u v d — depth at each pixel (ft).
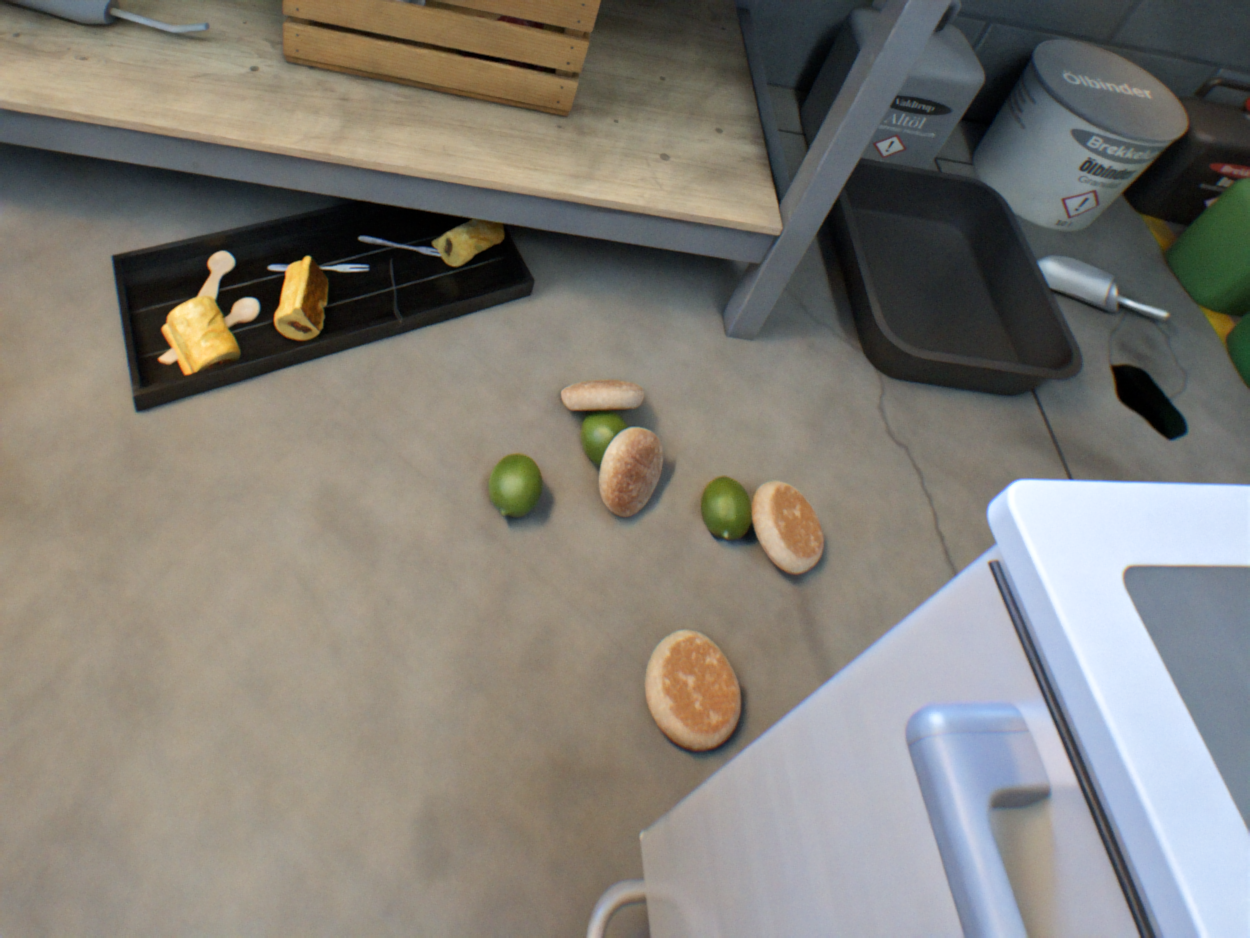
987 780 1.046
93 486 3.152
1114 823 0.963
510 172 3.648
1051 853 1.043
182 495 3.188
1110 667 0.956
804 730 1.630
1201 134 5.195
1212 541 1.101
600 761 2.814
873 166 4.918
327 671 2.859
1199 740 0.915
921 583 3.465
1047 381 4.381
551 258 4.377
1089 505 1.107
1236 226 4.822
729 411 3.900
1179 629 1.007
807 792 1.597
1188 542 1.093
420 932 2.430
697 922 2.002
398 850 2.554
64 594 2.881
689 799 2.126
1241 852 0.842
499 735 2.816
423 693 2.864
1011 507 1.086
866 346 4.241
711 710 2.884
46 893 2.345
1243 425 4.408
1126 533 1.086
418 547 3.209
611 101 4.136
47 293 3.699
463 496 3.384
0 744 2.562
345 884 2.476
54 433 3.267
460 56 3.803
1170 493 1.144
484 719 2.841
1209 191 5.376
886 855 1.352
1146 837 0.855
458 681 2.909
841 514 3.625
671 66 4.445
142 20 3.789
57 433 3.269
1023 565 1.054
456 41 3.726
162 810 2.521
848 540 3.544
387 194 3.711
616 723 2.903
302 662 2.865
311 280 3.765
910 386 4.195
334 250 4.150
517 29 3.662
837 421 3.967
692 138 4.042
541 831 2.650
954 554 3.584
